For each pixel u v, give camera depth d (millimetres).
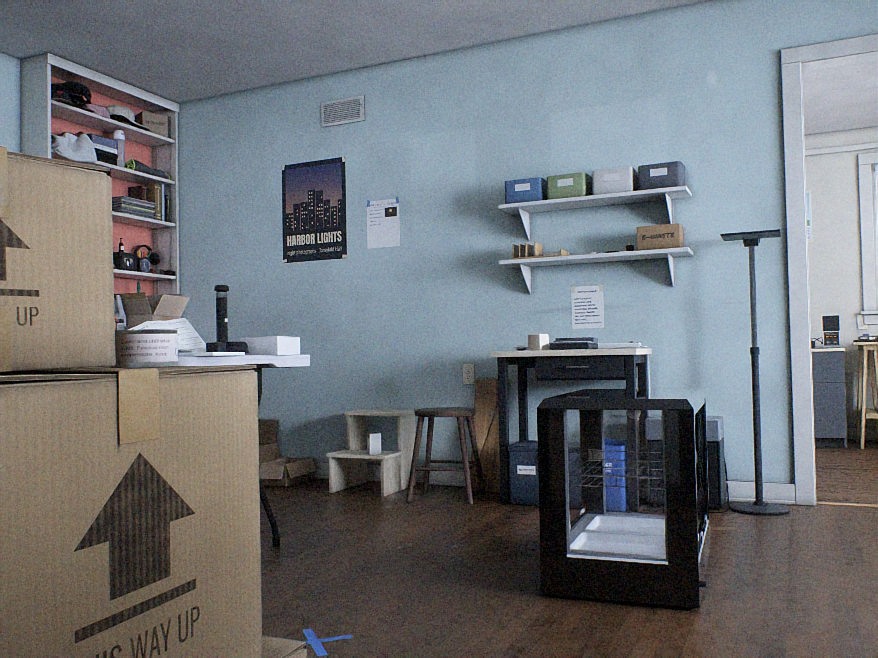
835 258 6270
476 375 4363
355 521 3497
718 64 3865
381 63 4632
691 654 1893
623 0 3864
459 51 4441
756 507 3528
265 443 4901
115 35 4159
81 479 607
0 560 539
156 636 678
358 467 4498
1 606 539
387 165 4619
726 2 3854
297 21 4031
